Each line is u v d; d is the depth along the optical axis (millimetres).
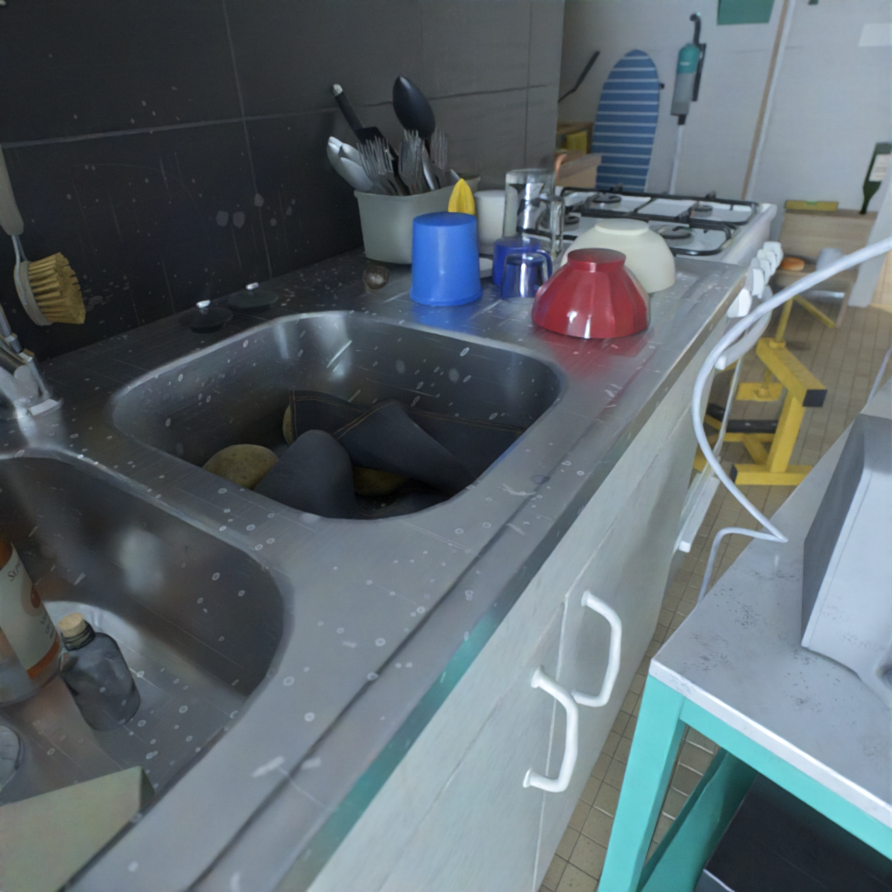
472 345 705
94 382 624
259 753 286
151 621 536
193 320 722
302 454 587
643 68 3157
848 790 376
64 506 536
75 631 429
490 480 466
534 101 1408
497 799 558
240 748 288
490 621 365
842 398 2335
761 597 501
